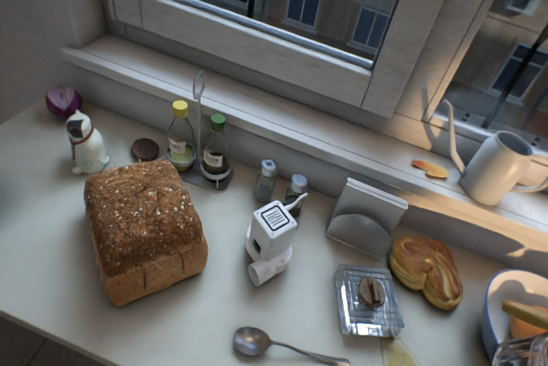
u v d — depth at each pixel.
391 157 0.686
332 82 0.681
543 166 0.675
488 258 0.724
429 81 0.643
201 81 0.736
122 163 0.698
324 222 0.700
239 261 0.597
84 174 0.659
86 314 0.487
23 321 0.466
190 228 0.485
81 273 0.526
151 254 0.465
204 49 0.724
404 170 0.665
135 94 0.753
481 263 0.710
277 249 0.553
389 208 0.604
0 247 0.528
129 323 0.491
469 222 0.687
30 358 1.203
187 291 0.541
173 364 0.466
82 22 0.714
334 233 0.665
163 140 0.771
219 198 0.687
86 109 0.789
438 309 0.612
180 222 0.475
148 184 0.520
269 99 0.742
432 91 0.652
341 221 0.639
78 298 0.500
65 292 0.502
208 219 0.646
